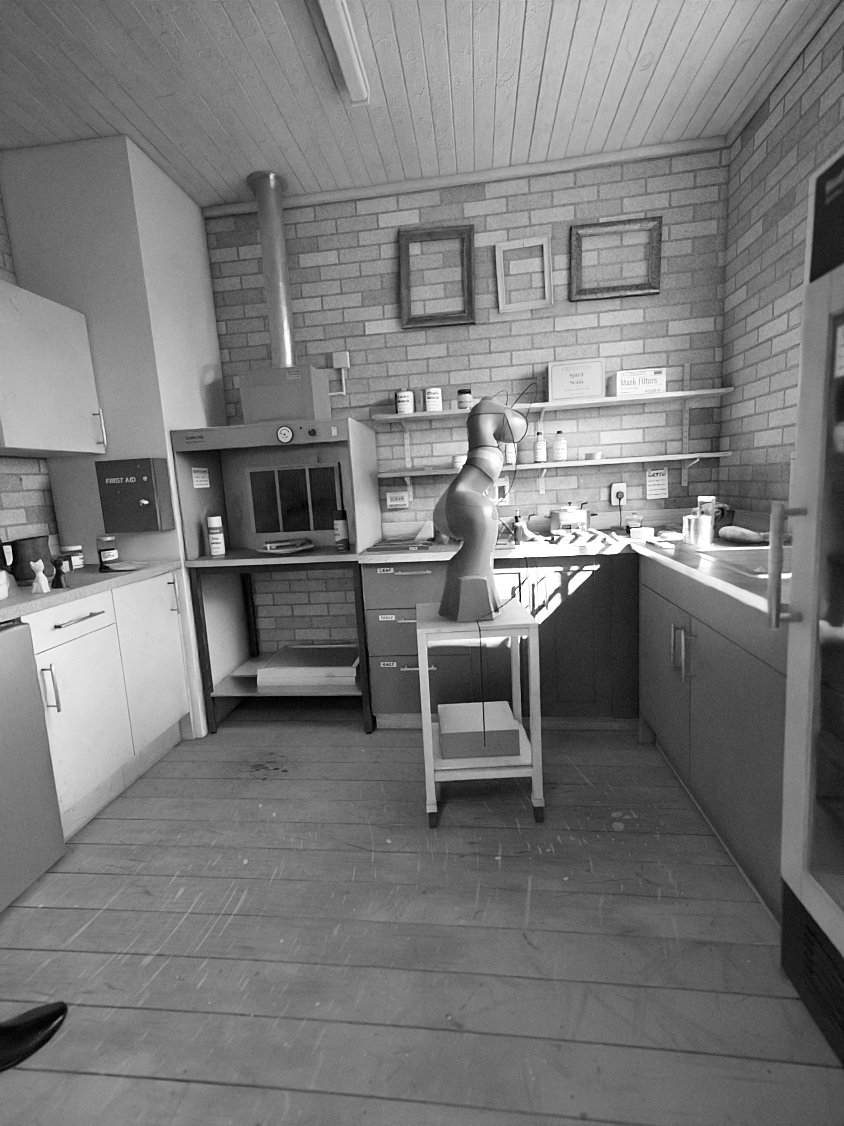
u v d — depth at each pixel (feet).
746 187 7.763
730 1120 3.247
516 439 6.503
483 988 4.116
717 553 6.107
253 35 5.868
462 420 9.313
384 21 5.786
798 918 3.770
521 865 5.359
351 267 9.165
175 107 6.866
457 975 4.232
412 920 4.775
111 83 6.440
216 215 9.271
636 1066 3.545
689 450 8.926
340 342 9.375
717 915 4.664
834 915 3.348
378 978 4.247
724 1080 3.449
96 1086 3.634
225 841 6.000
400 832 5.964
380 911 4.895
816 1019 3.634
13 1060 3.804
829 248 3.153
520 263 8.821
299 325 9.420
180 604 8.255
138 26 5.699
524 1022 3.852
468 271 8.868
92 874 5.628
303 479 9.142
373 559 7.721
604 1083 3.459
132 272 7.574
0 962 4.647
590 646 7.672
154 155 7.797
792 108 6.651
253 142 7.617
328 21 5.495
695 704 5.502
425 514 9.643
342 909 4.945
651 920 4.643
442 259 8.962
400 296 9.029
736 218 8.070
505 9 5.734
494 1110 3.361
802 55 6.444
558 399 8.488
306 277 9.283
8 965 4.611
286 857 5.677
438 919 4.769
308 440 7.711
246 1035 3.883
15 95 6.571
